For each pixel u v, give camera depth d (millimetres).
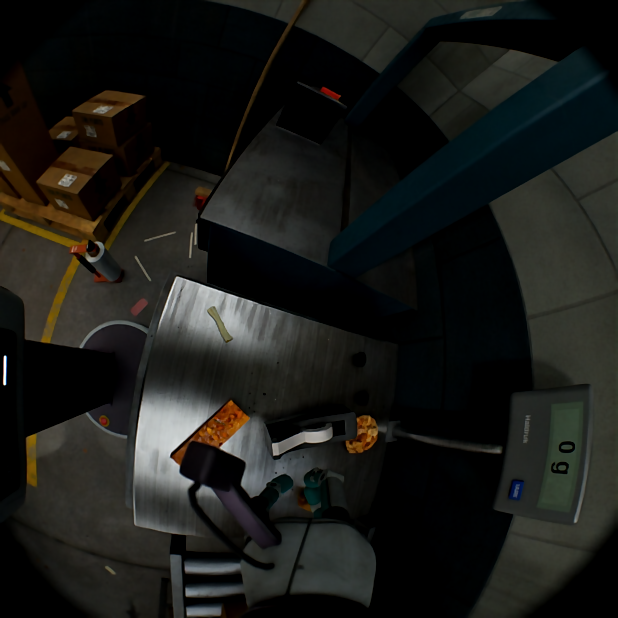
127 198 886
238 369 304
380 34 346
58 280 620
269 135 479
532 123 73
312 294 587
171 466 209
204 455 61
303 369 355
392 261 559
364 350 429
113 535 358
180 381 258
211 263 502
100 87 410
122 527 416
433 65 404
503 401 268
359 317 702
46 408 189
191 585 120
